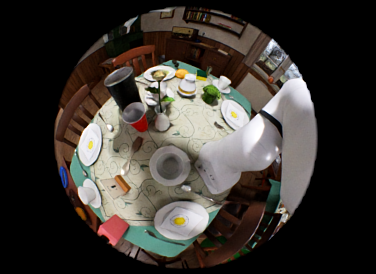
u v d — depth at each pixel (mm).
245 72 1094
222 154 200
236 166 163
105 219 144
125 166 263
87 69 663
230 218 248
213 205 272
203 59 1077
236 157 152
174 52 1126
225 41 753
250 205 214
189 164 293
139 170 273
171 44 966
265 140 109
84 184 161
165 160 288
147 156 295
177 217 229
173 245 170
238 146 146
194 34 746
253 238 175
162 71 140
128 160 270
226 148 186
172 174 262
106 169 239
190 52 1136
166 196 260
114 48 736
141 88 391
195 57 1209
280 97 71
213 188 288
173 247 163
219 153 214
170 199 259
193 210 249
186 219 231
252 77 1006
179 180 273
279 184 430
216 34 688
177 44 941
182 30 688
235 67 1135
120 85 165
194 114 388
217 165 228
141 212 217
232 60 1041
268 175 979
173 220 222
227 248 106
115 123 307
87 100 1008
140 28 707
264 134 111
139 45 1230
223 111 408
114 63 306
